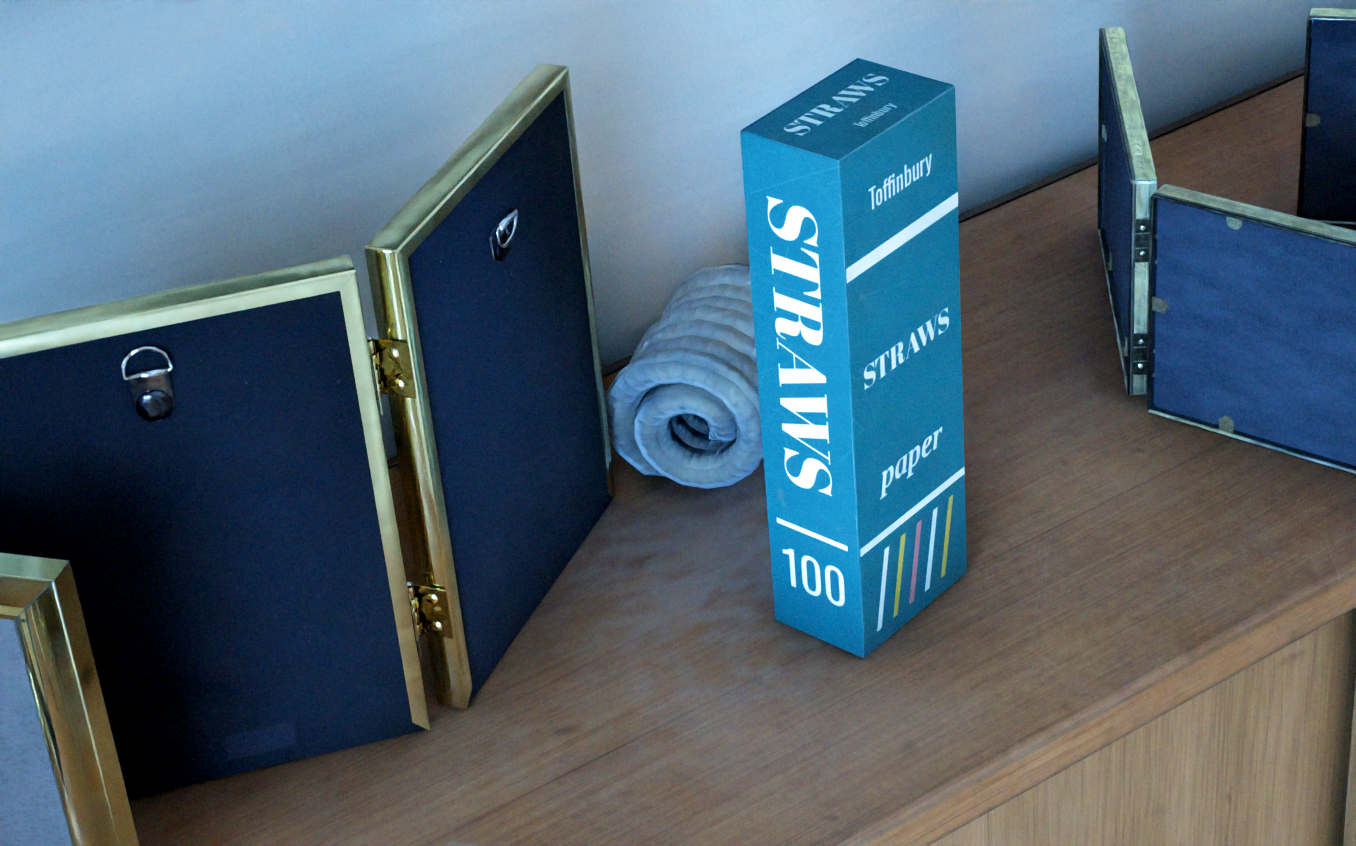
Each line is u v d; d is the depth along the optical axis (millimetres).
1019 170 1262
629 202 1134
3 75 947
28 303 990
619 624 984
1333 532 998
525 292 945
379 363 875
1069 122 1268
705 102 1136
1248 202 1205
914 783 900
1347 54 1140
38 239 982
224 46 993
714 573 1006
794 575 958
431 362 885
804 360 902
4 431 838
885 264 887
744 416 1018
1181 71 1298
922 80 890
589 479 1024
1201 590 975
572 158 964
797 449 925
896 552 949
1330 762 1115
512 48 1067
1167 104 1302
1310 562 984
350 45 1024
